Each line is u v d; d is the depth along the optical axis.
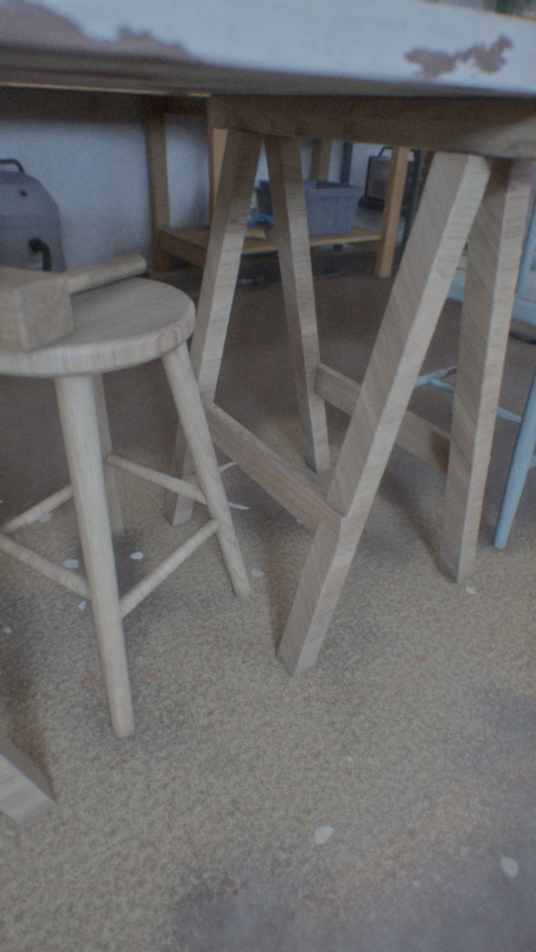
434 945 0.542
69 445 0.555
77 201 2.412
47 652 0.812
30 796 0.597
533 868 0.601
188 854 0.600
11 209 1.965
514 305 0.894
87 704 0.744
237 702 0.755
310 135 0.685
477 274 0.628
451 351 1.924
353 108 0.617
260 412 1.482
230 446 0.873
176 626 0.862
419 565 1.000
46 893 0.565
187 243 2.381
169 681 0.779
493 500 1.180
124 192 2.502
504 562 1.016
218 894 0.570
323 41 0.283
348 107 0.622
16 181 1.982
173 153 2.540
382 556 1.017
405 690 0.781
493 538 1.049
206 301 0.891
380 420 0.616
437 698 0.772
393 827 0.630
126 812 0.633
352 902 0.569
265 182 2.612
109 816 0.629
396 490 1.197
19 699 0.747
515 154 0.482
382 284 2.651
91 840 0.607
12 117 2.143
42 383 1.582
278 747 0.704
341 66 0.295
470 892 0.580
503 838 0.625
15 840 0.605
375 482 0.668
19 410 1.439
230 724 0.728
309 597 0.743
